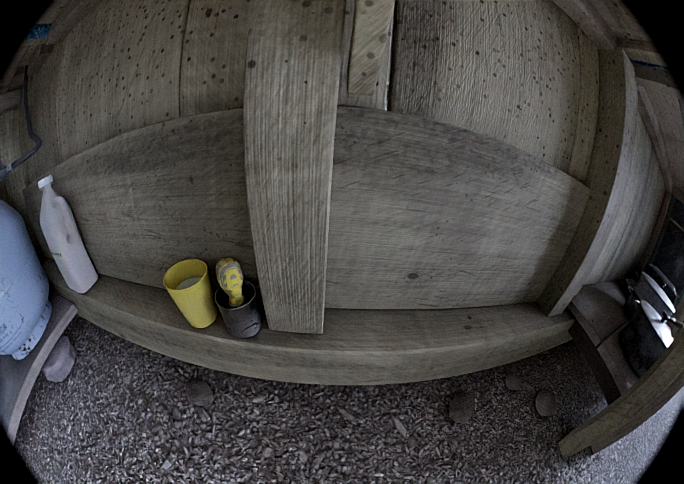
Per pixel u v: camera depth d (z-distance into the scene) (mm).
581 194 224
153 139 193
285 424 278
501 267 310
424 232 274
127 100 168
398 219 264
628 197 218
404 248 287
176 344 295
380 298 337
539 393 269
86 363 226
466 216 261
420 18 143
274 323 294
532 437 201
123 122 185
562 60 119
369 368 309
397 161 226
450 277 317
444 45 160
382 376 328
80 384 177
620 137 109
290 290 259
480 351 307
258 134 164
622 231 282
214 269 305
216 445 218
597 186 197
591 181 210
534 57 137
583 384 247
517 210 252
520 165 216
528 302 373
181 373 313
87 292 269
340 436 269
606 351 180
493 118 205
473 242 283
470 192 242
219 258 294
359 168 231
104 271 316
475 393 322
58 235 183
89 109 149
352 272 308
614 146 131
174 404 256
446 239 280
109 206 235
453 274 314
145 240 275
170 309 300
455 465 205
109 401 194
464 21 134
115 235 267
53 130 130
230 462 201
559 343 367
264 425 270
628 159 117
